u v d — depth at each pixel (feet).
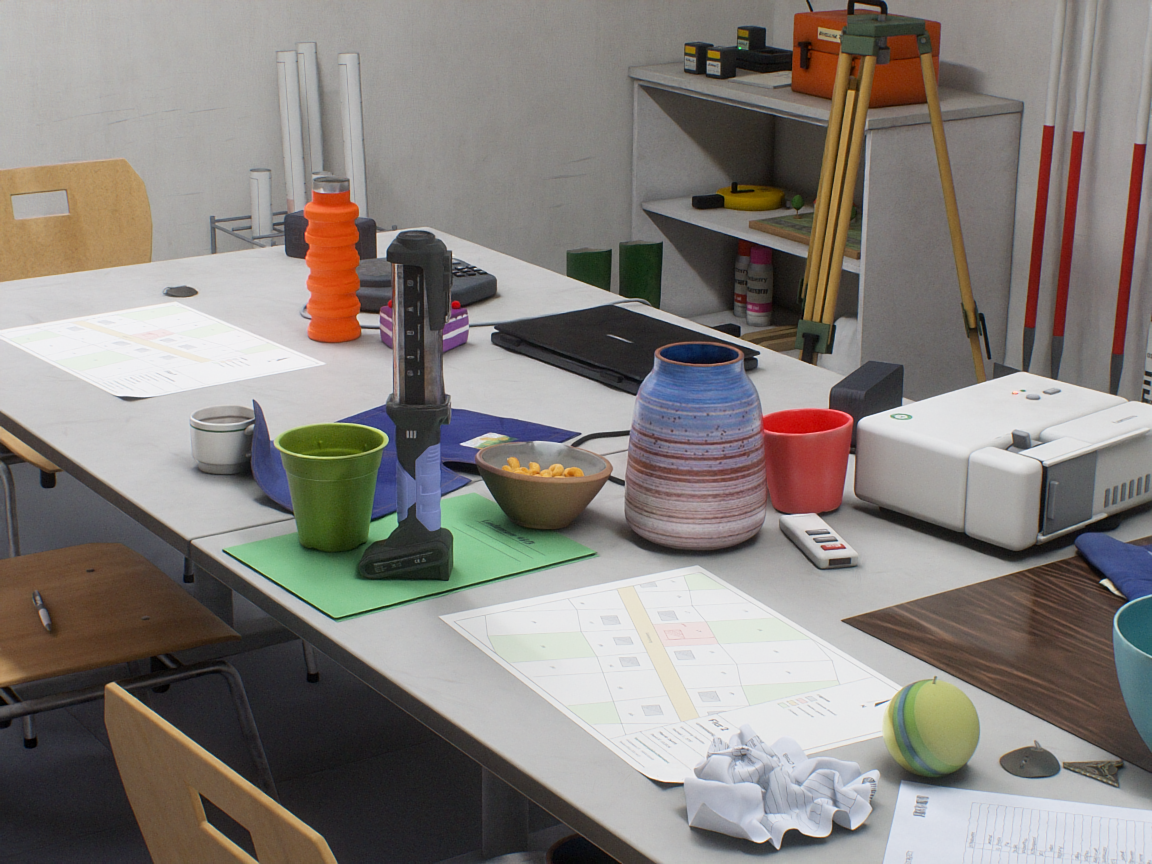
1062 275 16.572
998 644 6.935
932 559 7.651
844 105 14.588
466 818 11.034
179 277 11.404
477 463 7.827
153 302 10.910
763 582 7.430
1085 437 7.819
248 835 10.843
